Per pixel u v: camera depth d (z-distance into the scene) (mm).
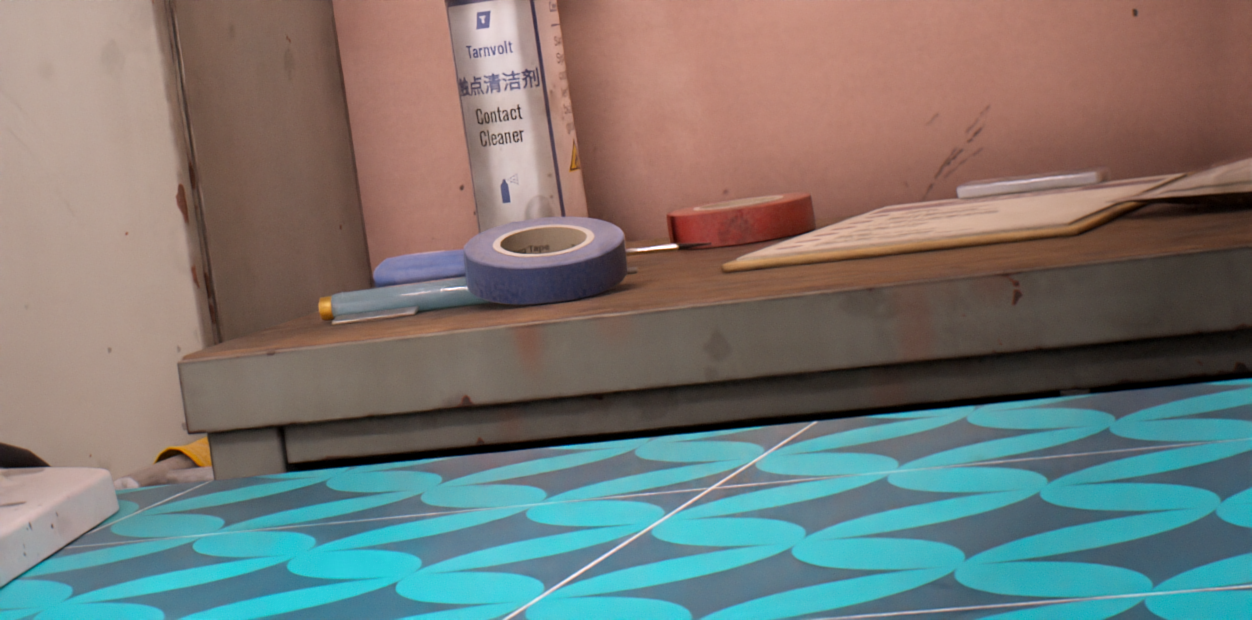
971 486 622
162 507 755
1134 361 1396
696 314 1451
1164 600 494
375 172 1896
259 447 1538
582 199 1778
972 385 1421
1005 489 613
